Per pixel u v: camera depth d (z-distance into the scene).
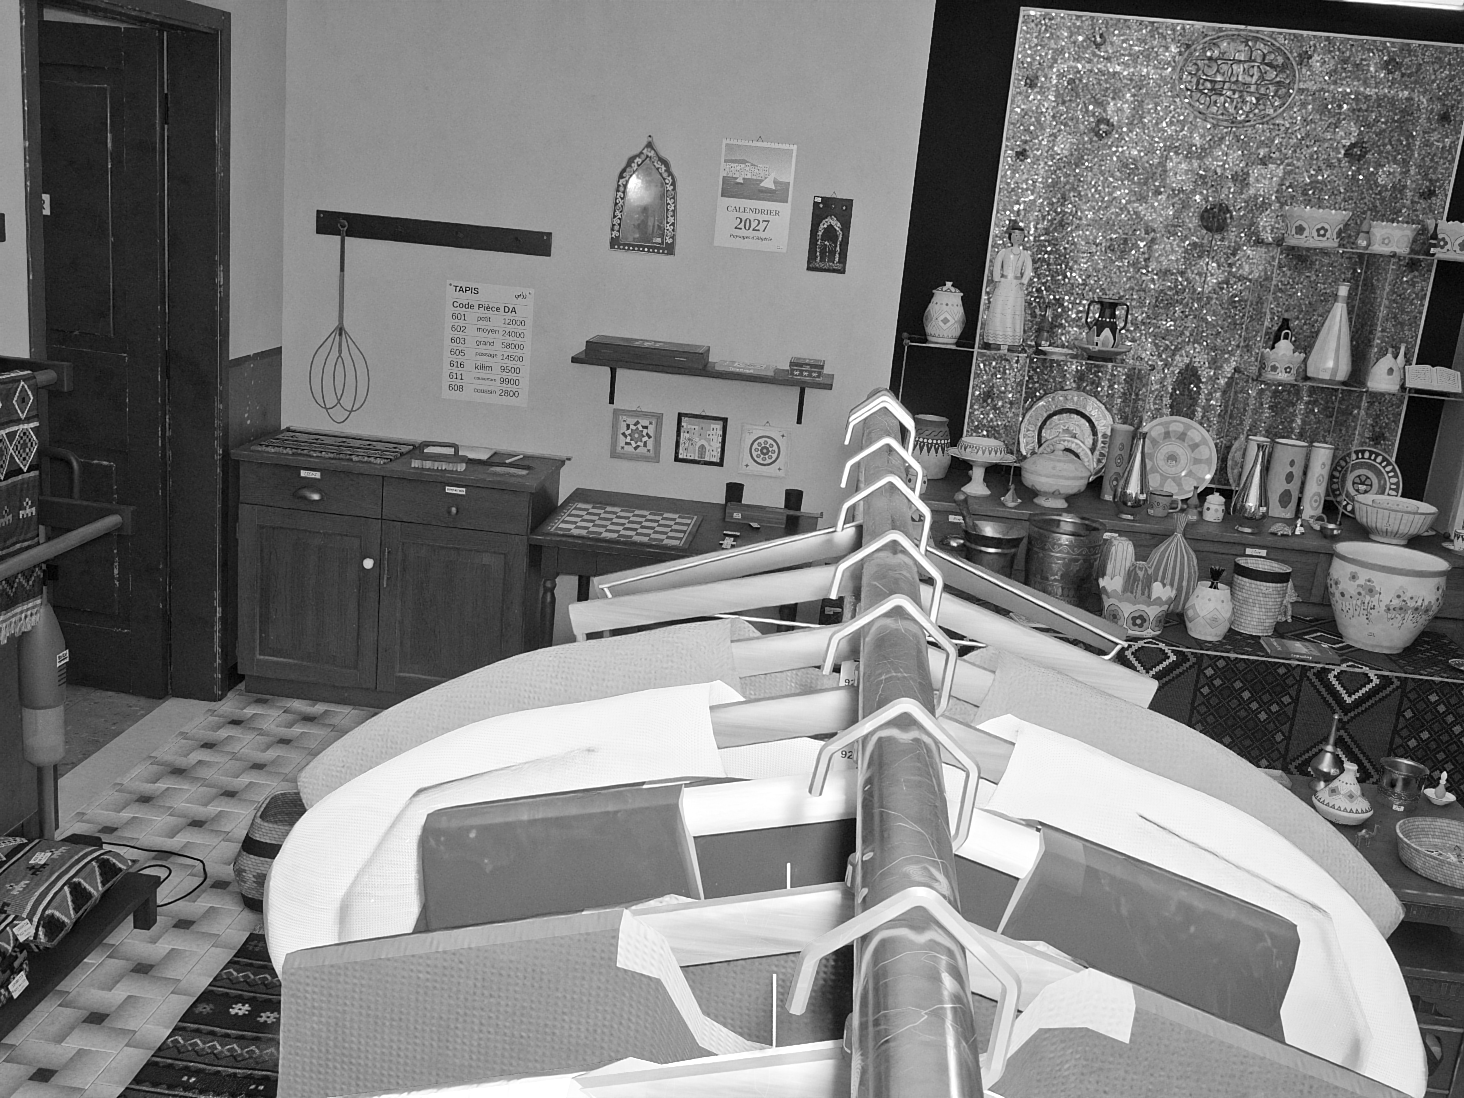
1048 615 1.110
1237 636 4.197
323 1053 0.589
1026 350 4.849
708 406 4.855
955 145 4.857
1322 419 4.937
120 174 4.314
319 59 4.702
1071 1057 0.561
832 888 0.561
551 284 4.807
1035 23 4.720
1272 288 4.591
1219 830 0.775
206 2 4.119
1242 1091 0.559
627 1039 0.574
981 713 0.891
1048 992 0.555
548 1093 0.461
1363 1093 0.557
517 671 0.922
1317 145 4.727
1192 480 4.951
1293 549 4.505
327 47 4.690
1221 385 4.942
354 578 4.653
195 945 3.319
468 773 0.803
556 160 4.707
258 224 4.643
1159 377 4.955
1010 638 1.040
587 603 1.085
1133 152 4.787
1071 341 4.954
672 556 4.244
